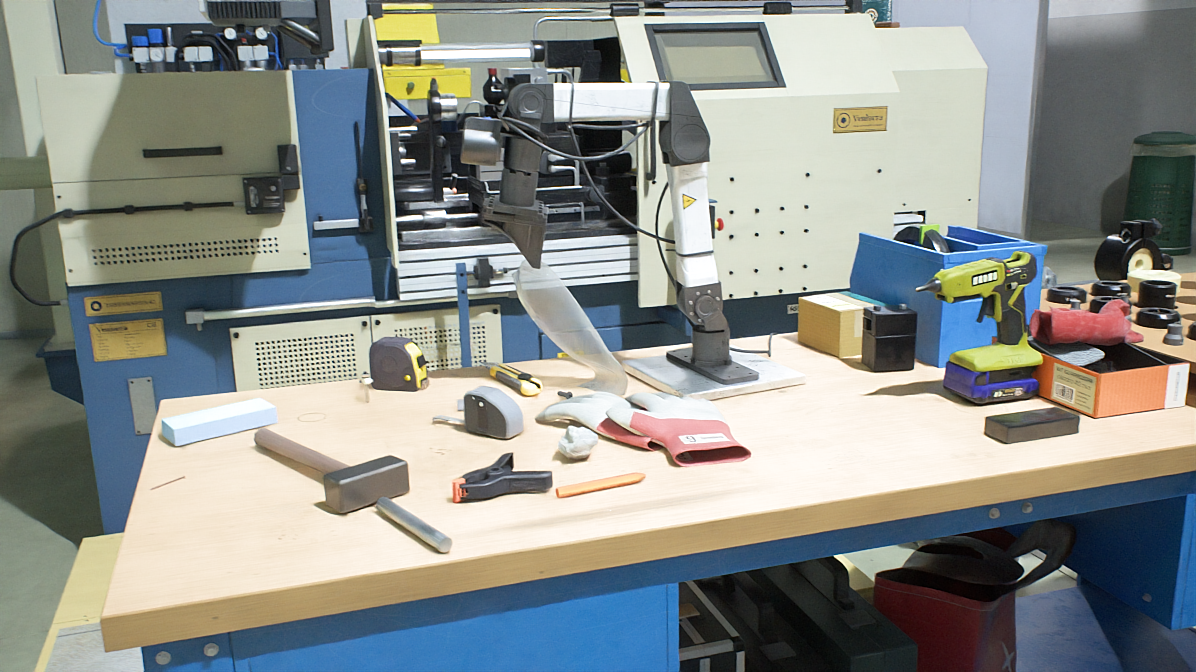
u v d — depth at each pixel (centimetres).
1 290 583.9
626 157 385.2
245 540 120.3
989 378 159.2
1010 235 830.5
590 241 326.8
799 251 342.1
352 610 112.0
